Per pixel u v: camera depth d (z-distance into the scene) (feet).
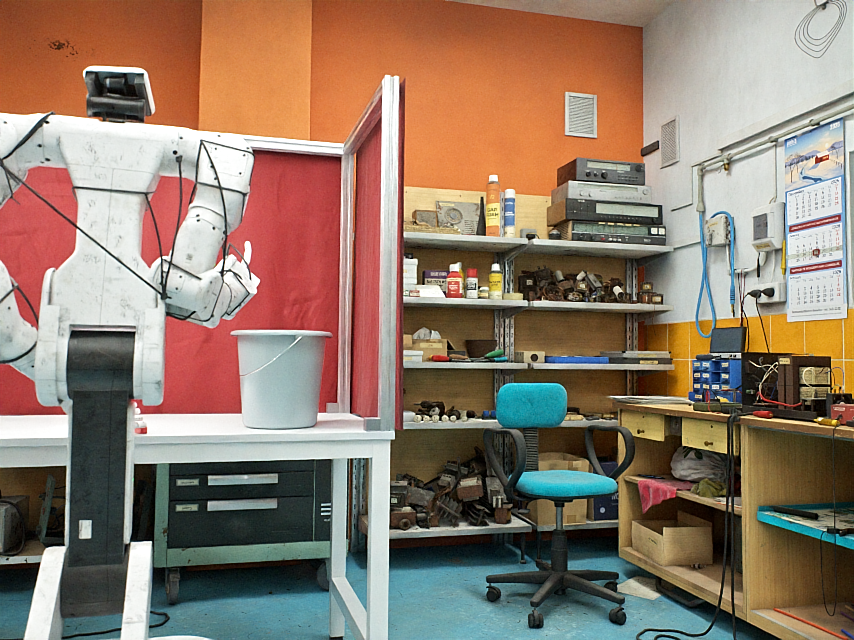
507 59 14.048
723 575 8.785
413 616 9.551
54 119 4.851
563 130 14.264
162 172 5.108
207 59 11.945
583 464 12.209
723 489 9.901
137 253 4.848
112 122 5.035
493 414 12.524
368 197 8.369
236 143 5.092
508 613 9.701
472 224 13.388
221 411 8.658
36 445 5.886
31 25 11.980
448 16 13.793
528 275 13.438
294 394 6.742
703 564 10.550
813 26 10.411
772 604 8.697
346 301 8.973
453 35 13.799
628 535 11.532
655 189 14.229
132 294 4.781
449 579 11.184
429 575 11.382
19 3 11.952
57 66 12.046
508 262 13.681
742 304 11.719
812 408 8.132
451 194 13.526
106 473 4.679
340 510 8.733
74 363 4.566
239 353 6.880
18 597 10.147
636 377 14.218
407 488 12.027
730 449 9.021
